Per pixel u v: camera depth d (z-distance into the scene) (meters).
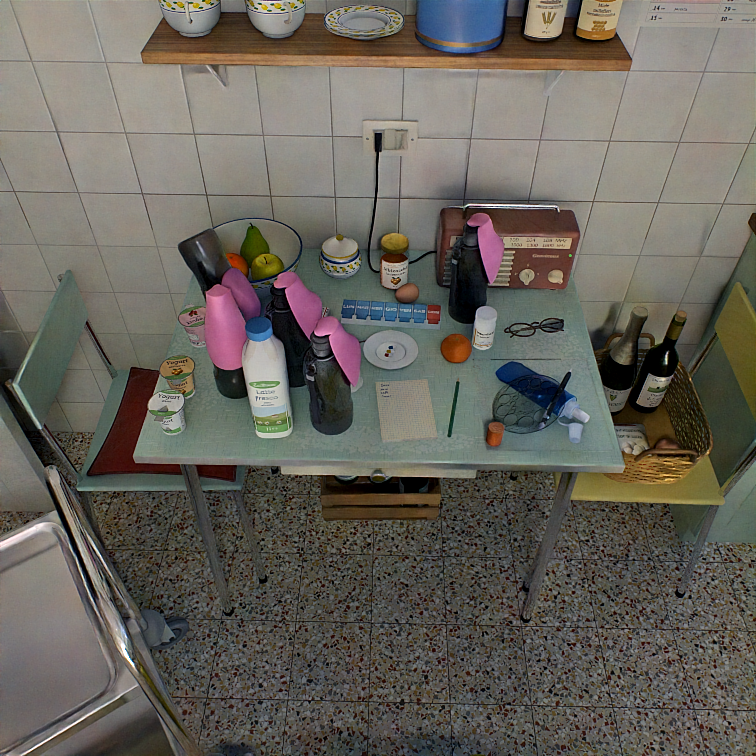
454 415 1.320
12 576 1.166
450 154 1.509
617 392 1.637
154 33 1.223
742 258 1.678
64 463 1.515
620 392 1.637
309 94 1.417
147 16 1.312
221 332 1.196
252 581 1.901
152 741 1.432
